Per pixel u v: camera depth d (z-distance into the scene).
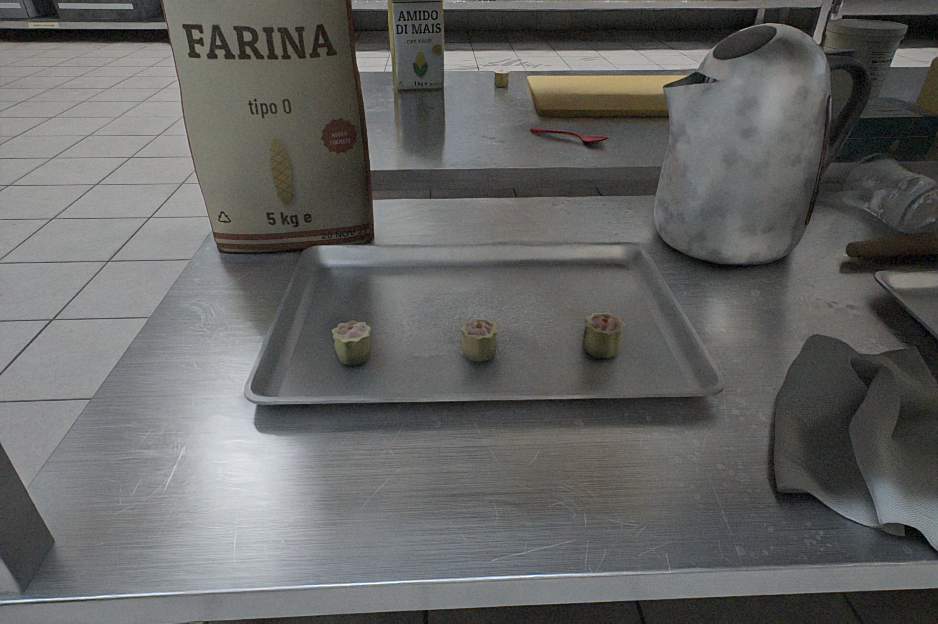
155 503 0.431
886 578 0.402
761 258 0.703
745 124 0.637
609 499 0.435
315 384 0.539
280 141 0.672
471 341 0.551
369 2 2.828
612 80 1.406
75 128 1.872
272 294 0.669
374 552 0.398
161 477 0.451
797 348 0.590
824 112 0.643
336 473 0.454
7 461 0.362
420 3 1.285
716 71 0.650
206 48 0.619
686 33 3.487
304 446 0.477
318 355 0.575
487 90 1.384
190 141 0.672
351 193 0.727
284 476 0.452
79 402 0.821
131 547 0.401
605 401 0.523
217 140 0.665
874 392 0.471
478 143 1.058
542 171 0.962
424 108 1.251
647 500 0.435
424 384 0.540
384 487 0.443
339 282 0.690
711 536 0.410
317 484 0.445
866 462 0.430
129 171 1.562
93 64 2.668
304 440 0.483
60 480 0.448
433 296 0.666
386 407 0.516
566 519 0.420
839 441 0.481
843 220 0.841
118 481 0.447
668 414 0.510
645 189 1.478
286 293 0.632
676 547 0.402
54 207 1.367
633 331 0.611
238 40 0.616
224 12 0.606
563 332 0.609
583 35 3.419
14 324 0.976
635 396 0.503
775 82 0.619
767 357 0.577
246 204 0.706
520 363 0.566
